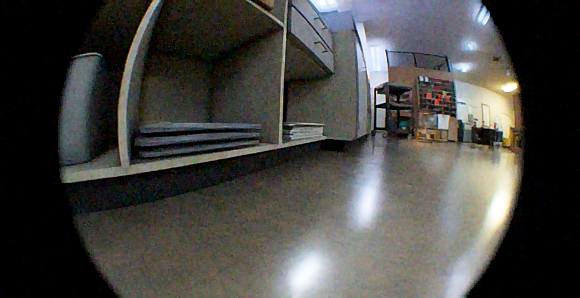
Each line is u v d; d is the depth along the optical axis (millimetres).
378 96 6090
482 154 619
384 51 3896
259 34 495
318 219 242
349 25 797
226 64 662
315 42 625
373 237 175
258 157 500
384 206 262
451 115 2628
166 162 215
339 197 327
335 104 935
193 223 187
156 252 94
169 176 248
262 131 536
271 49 489
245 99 581
